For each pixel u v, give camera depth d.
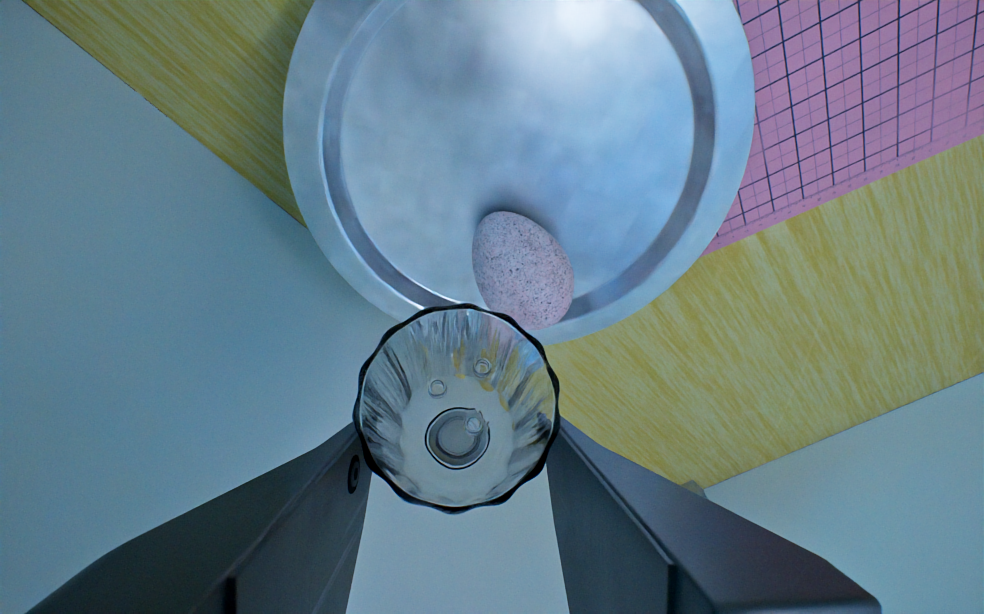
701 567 0.056
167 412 0.220
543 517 0.435
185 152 0.329
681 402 0.558
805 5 0.310
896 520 0.520
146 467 0.200
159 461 0.206
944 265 0.451
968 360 0.537
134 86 0.322
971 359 0.536
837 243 0.429
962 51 0.332
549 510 0.450
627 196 0.282
